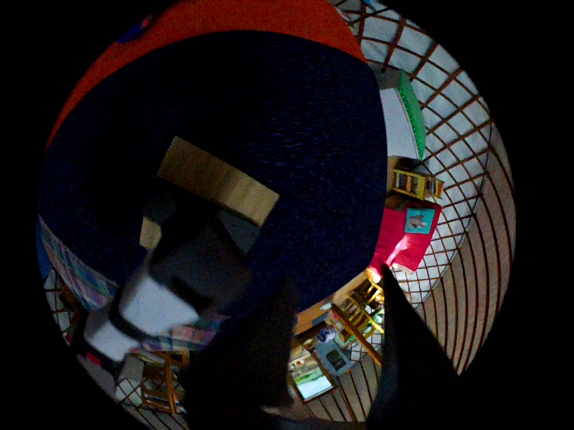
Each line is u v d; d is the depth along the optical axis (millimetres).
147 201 149
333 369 1992
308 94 187
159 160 150
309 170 253
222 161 185
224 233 101
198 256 79
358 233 405
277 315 62
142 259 187
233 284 100
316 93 190
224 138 178
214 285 90
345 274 485
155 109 110
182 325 274
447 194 1005
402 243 1630
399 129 763
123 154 112
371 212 395
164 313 70
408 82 370
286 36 102
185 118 141
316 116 212
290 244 306
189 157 163
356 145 271
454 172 717
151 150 137
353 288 2294
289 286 77
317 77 173
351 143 264
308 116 207
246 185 213
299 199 270
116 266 158
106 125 66
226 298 98
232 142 185
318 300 490
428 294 1572
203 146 171
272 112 185
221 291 94
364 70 177
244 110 169
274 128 198
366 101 229
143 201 159
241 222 223
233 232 225
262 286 328
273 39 103
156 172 154
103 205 116
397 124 733
